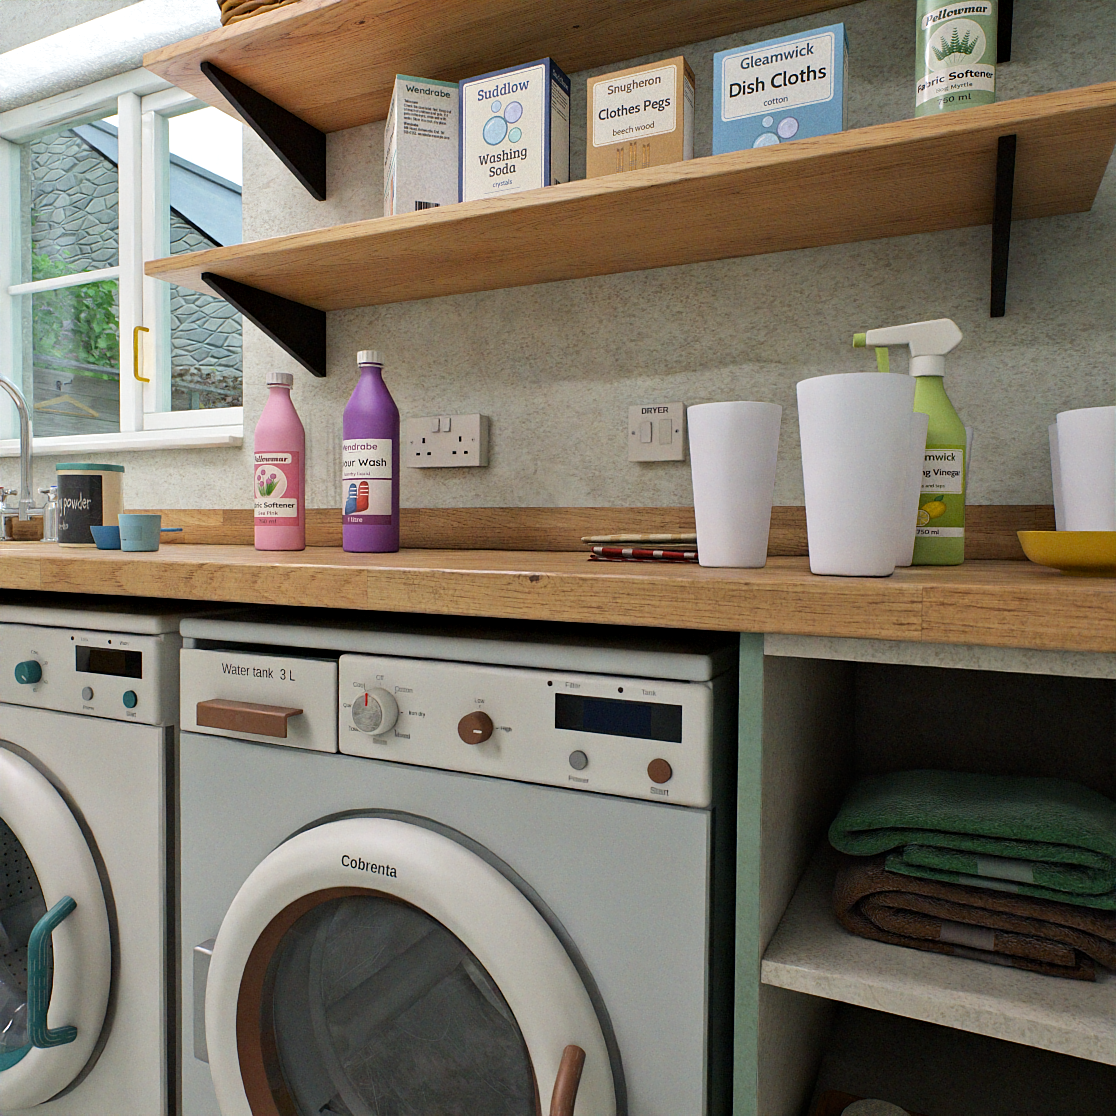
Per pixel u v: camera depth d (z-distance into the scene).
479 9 1.184
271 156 1.624
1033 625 0.547
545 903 0.756
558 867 0.745
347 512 1.202
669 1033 0.704
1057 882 0.624
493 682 0.764
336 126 1.532
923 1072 0.932
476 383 1.440
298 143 1.500
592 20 1.207
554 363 1.376
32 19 1.917
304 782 0.868
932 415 0.891
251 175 1.646
